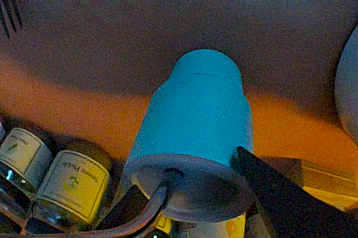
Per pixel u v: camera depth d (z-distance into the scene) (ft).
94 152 0.698
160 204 0.225
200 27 0.409
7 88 0.631
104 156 0.718
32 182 0.635
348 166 0.576
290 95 0.465
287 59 0.412
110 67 0.508
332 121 0.483
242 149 0.236
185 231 0.651
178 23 0.411
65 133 0.720
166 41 0.442
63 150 0.698
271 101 0.487
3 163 0.600
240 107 0.320
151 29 0.429
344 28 0.331
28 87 0.606
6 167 0.614
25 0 0.409
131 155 0.281
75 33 0.459
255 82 0.464
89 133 0.690
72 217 0.561
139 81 0.521
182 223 0.692
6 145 0.630
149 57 0.474
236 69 0.424
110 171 0.732
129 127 0.633
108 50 0.478
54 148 0.764
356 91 0.320
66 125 0.688
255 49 0.415
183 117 0.280
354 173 0.593
